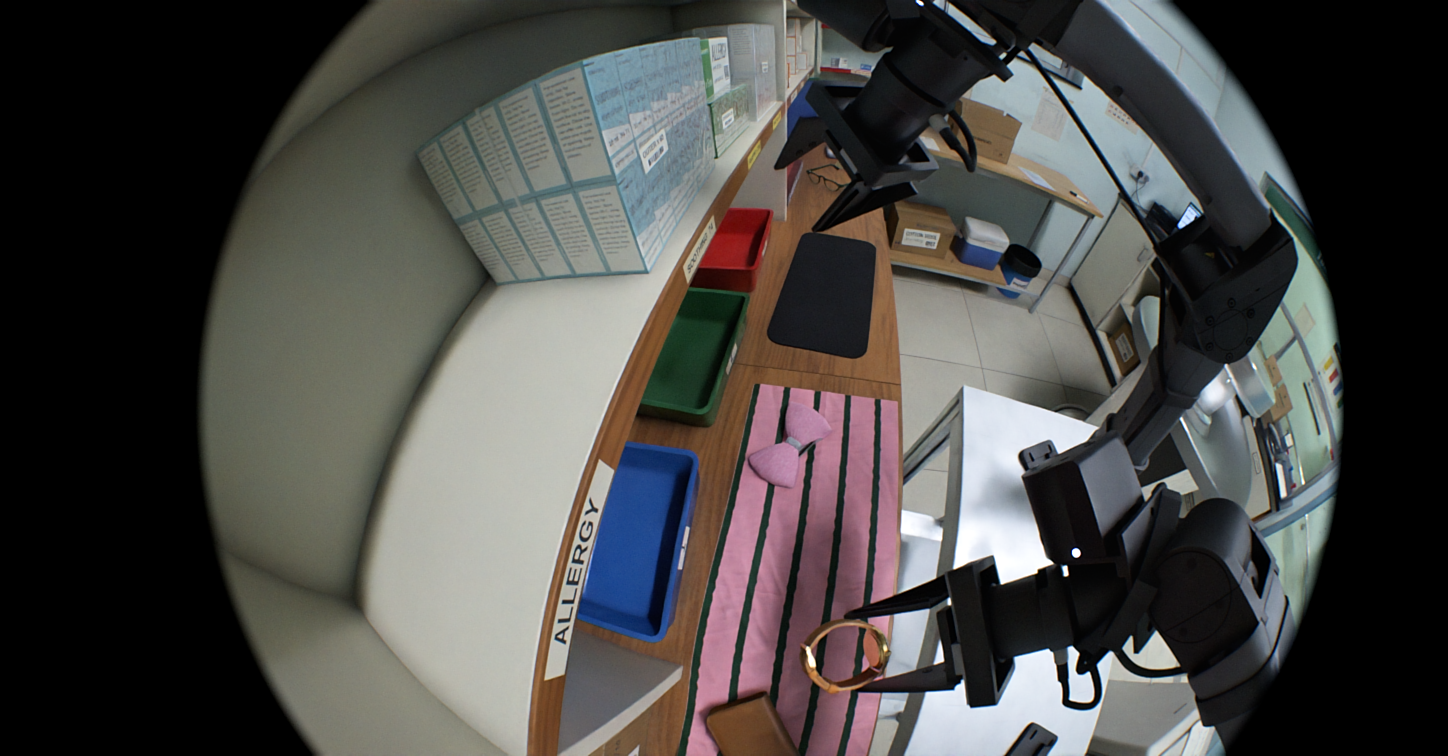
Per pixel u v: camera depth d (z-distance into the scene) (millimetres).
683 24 327
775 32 341
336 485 95
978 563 183
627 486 424
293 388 59
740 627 341
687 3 288
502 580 114
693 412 405
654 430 467
